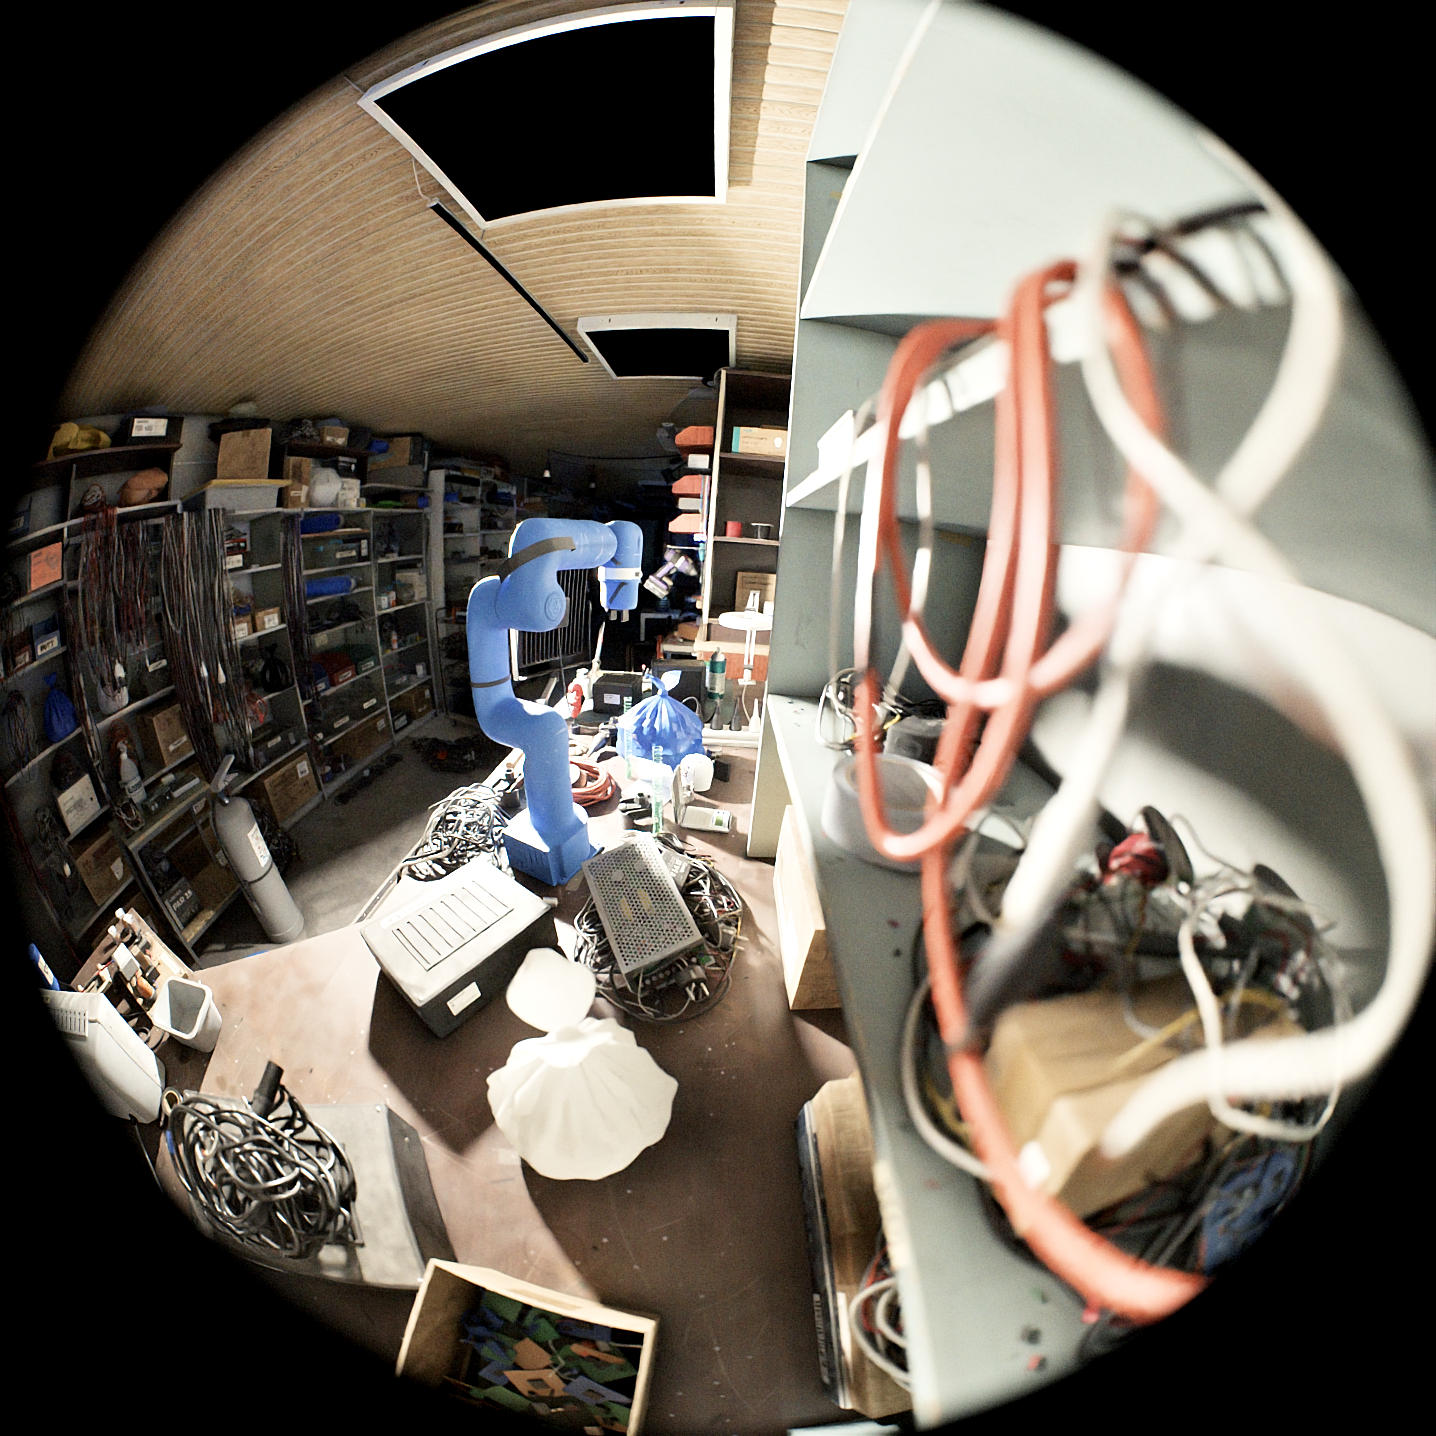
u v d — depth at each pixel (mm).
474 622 612
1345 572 68
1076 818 66
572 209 562
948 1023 84
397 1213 124
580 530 619
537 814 686
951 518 454
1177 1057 69
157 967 194
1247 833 184
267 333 591
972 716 104
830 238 296
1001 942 68
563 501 6534
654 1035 450
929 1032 183
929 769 379
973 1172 101
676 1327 113
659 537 10535
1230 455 70
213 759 1123
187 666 869
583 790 895
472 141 249
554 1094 244
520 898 544
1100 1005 118
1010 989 62
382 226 423
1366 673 78
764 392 1762
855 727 497
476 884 551
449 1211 179
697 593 5661
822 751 509
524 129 262
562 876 693
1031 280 56
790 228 714
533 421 2634
